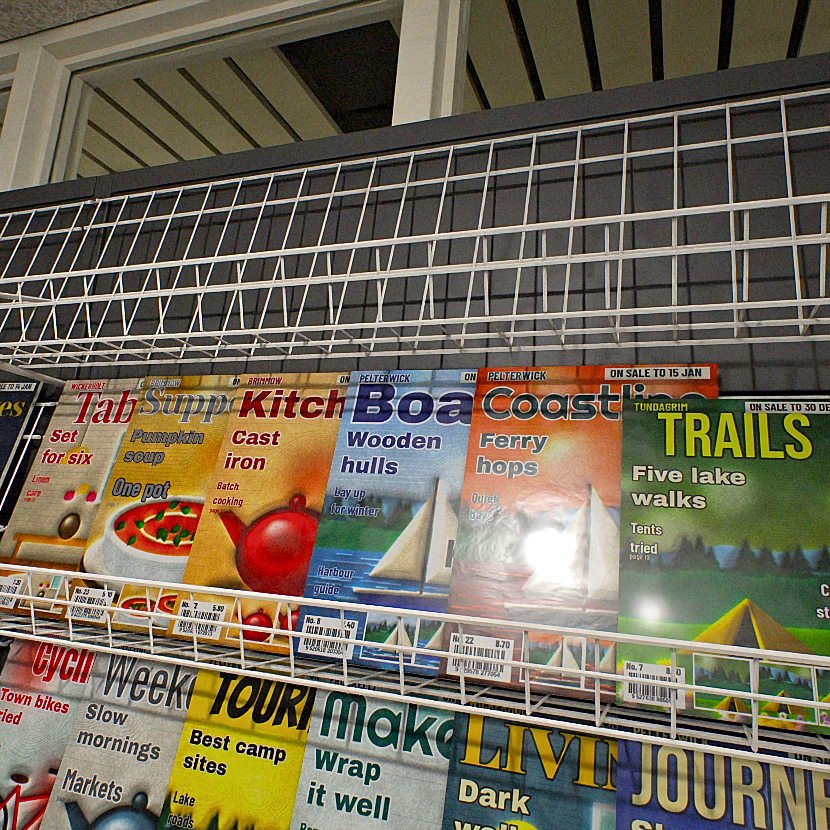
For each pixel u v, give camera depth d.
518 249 0.681
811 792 0.471
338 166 0.770
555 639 0.517
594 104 0.682
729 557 0.502
